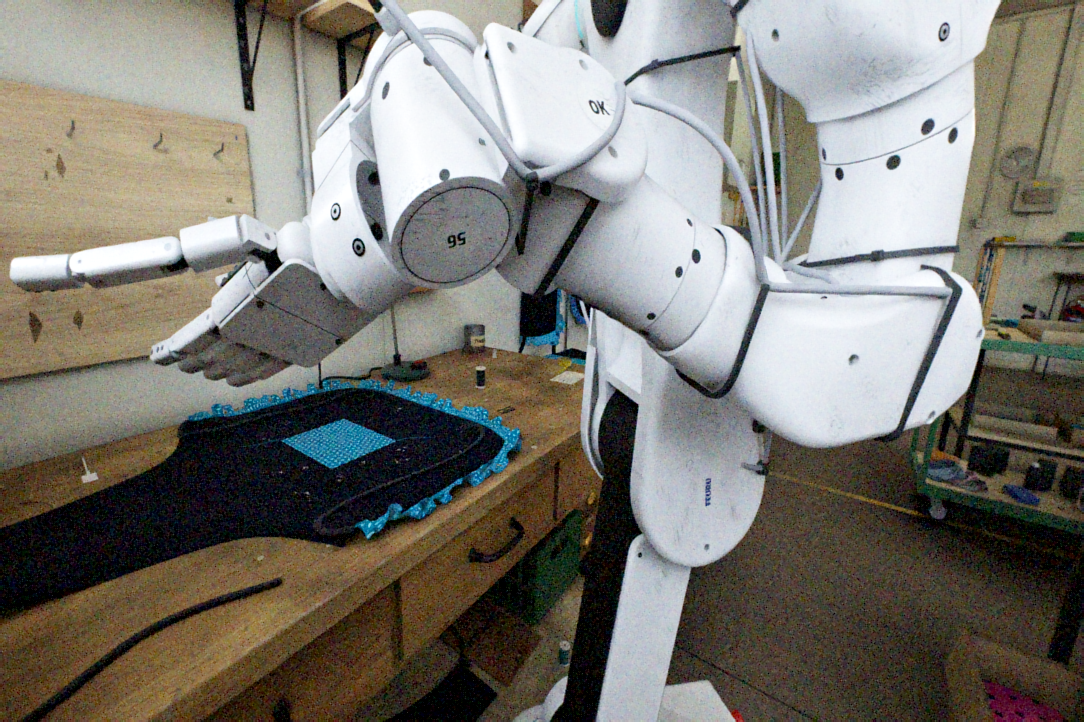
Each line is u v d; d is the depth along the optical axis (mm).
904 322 307
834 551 2227
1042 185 5048
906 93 291
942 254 323
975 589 1990
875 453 3260
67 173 873
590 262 302
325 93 1272
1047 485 2350
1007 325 2664
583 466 1167
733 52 473
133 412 1017
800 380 317
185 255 255
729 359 322
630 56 479
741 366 321
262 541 659
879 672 1603
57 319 888
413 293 1623
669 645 624
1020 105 5107
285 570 602
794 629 1778
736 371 322
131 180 950
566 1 636
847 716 1454
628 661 619
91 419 961
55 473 844
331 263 271
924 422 335
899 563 2147
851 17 271
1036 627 1795
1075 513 2178
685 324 317
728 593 1957
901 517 2505
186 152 1019
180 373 1080
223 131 1072
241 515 718
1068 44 4816
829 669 1613
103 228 925
